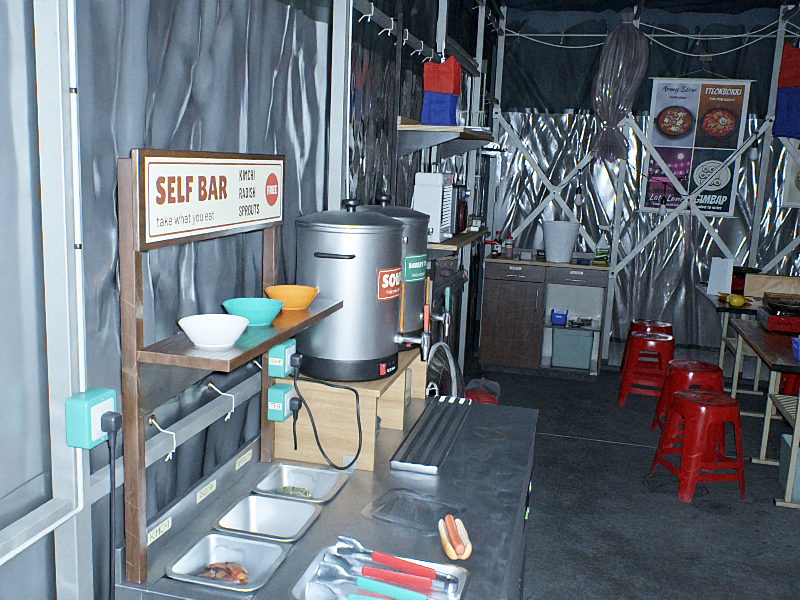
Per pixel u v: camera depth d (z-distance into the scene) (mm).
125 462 1187
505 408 2177
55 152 1049
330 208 2255
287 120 1952
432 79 2745
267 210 1550
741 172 5806
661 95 5572
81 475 1134
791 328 3926
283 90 1909
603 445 4306
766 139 5403
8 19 993
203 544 1360
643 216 6028
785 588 2891
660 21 5533
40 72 1035
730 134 5507
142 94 1331
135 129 1329
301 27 1995
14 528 1044
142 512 1206
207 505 1489
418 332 2032
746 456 4233
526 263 5488
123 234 1123
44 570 1155
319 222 1656
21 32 1016
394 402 1956
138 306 1146
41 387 1114
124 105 1309
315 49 2083
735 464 3632
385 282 1698
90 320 1238
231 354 1149
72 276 1088
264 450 1717
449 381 2721
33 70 1044
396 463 1706
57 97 1034
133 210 1107
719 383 4214
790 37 5293
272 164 1555
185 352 1149
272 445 1718
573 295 5840
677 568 3003
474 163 4845
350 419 1689
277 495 1542
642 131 5929
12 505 1078
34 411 1104
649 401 5167
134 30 1295
